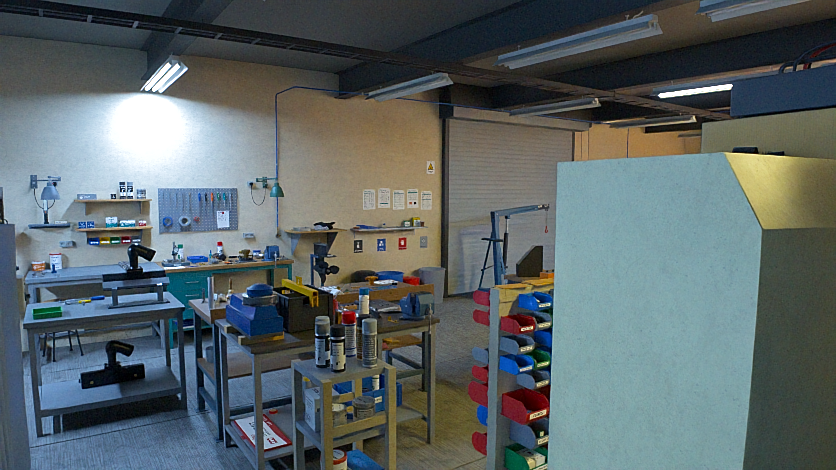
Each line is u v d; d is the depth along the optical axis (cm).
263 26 532.0
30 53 551.5
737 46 550.8
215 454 356.3
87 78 584.9
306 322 333.9
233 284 698.2
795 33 504.0
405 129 830.2
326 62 689.8
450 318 746.8
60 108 572.4
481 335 660.2
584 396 127.0
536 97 788.6
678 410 101.4
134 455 351.1
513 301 249.1
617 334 116.4
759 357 87.6
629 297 112.8
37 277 517.6
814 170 99.4
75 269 574.3
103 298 443.3
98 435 378.1
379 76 668.8
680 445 101.0
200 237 670.0
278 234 724.8
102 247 607.6
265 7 474.9
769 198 89.7
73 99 578.9
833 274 94.1
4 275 227.8
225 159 680.0
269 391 471.9
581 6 414.4
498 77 579.3
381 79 665.2
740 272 88.7
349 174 781.8
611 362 118.3
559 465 136.6
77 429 386.3
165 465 339.6
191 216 660.2
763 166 93.6
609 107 974.2
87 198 582.7
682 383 100.4
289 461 349.4
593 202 122.4
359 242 799.7
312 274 731.8
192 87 650.1
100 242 591.9
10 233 228.6
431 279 832.1
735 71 553.2
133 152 618.6
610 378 118.7
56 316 379.6
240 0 455.7
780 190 92.0
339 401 239.5
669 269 102.8
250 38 430.6
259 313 300.0
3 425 141.7
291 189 733.5
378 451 364.9
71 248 589.5
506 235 848.5
